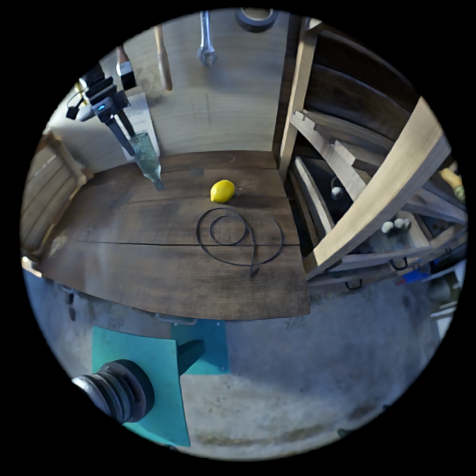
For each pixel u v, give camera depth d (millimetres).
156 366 237
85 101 206
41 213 269
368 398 481
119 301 220
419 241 381
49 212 310
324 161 566
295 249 302
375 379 568
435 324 615
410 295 941
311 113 356
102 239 298
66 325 664
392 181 107
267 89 335
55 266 231
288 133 458
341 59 210
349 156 175
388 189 115
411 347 629
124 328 817
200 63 250
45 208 286
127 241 299
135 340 265
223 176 436
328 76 277
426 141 53
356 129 321
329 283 536
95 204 379
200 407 560
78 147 367
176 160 504
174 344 277
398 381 478
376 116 349
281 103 395
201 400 594
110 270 254
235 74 292
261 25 133
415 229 405
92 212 356
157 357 251
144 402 151
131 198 386
